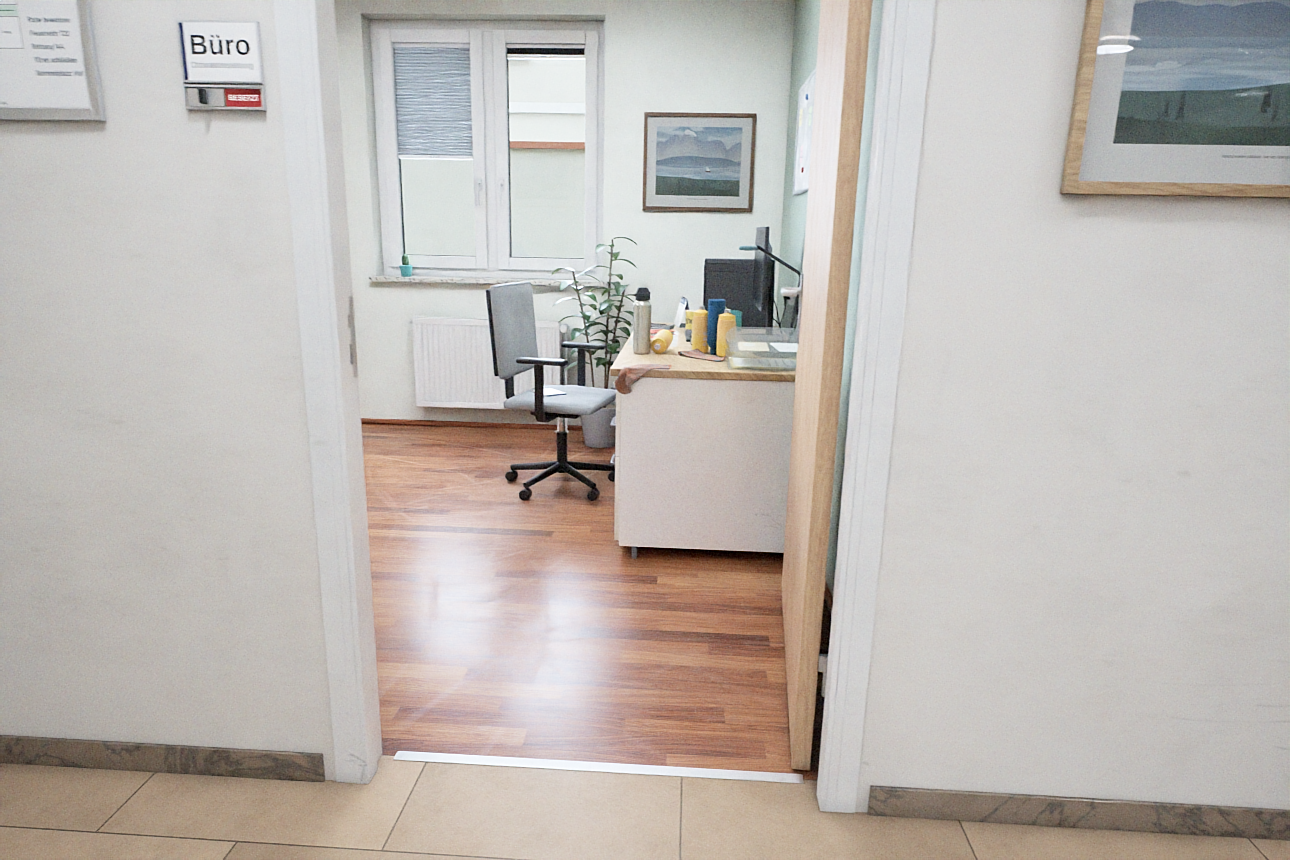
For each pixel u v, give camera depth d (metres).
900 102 1.417
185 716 1.819
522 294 3.905
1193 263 1.456
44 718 1.844
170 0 1.458
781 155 4.656
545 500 3.772
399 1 4.587
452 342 4.939
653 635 2.527
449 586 2.843
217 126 1.505
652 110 4.642
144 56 1.484
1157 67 1.375
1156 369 1.505
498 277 5.055
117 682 1.809
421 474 4.131
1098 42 1.363
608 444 4.705
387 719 2.067
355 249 4.939
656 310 4.913
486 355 4.944
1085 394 1.524
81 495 1.704
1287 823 1.700
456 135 4.867
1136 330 1.490
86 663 1.802
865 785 1.753
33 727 1.852
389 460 4.368
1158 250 1.454
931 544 1.613
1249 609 1.604
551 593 2.805
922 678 1.684
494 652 2.406
